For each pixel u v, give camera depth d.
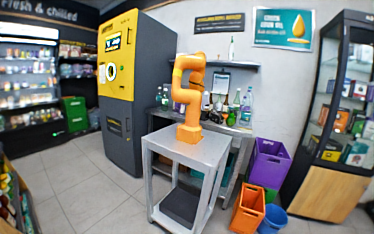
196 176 1.316
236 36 1.255
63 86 2.179
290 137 1.165
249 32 1.178
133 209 1.023
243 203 1.070
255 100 1.299
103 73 1.328
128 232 0.803
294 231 0.765
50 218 0.708
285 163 0.859
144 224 0.896
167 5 1.575
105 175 1.392
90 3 2.087
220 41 1.354
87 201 0.991
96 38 2.576
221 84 1.431
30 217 0.560
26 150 1.309
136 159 1.347
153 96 1.414
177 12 1.528
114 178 1.373
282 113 1.175
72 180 1.188
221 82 1.426
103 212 0.926
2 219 0.266
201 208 0.584
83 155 1.687
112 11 2.167
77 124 2.168
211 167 0.504
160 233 0.836
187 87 1.299
